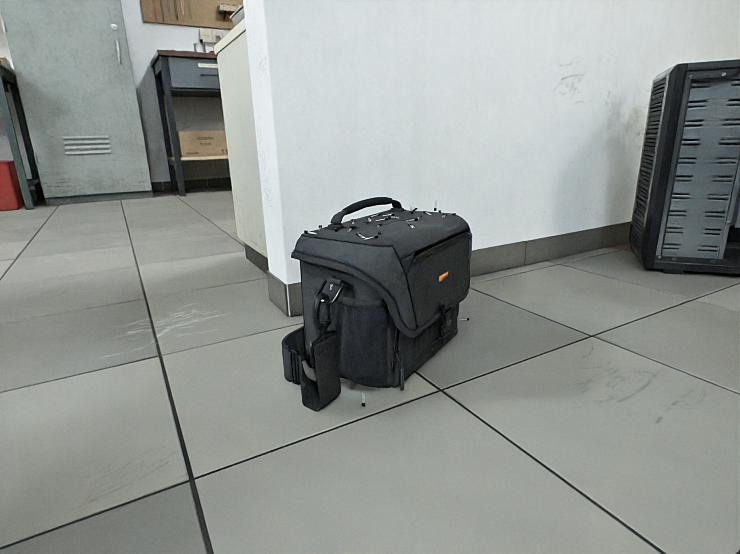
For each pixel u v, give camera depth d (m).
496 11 0.979
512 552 0.385
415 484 0.464
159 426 0.571
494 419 0.566
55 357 0.765
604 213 1.350
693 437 0.524
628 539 0.395
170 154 3.335
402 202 0.981
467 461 0.494
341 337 0.607
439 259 0.643
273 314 0.930
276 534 0.409
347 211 0.656
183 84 2.862
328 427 0.560
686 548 0.385
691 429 0.538
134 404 0.621
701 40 1.376
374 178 0.932
